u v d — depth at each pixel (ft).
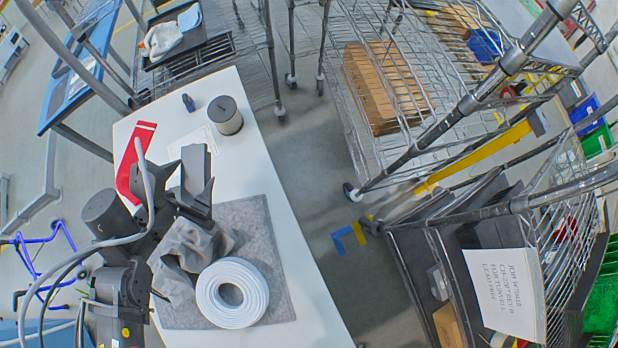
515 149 4.665
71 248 3.610
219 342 1.416
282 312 1.523
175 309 1.477
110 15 2.283
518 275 0.881
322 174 4.410
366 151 4.571
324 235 4.041
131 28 6.120
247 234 1.725
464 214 1.432
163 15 2.795
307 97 4.962
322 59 4.029
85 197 4.097
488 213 1.155
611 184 3.188
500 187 2.105
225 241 1.574
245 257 1.664
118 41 5.920
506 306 0.974
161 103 2.130
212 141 1.986
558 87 1.018
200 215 1.019
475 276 1.353
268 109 4.855
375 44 3.355
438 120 4.854
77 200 4.054
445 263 1.856
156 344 3.102
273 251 1.686
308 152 4.550
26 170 4.220
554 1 0.287
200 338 1.415
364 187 3.211
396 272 3.793
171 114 2.084
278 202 1.826
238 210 1.785
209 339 1.419
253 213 1.780
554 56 0.617
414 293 2.836
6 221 3.176
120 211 0.689
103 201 0.657
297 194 4.282
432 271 2.791
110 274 0.580
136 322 0.557
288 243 1.722
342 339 1.453
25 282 2.775
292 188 4.317
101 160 4.433
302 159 4.503
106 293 0.525
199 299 1.375
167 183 1.856
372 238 4.018
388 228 3.017
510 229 1.550
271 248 1.694
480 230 1.566
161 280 1.438
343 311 3.565
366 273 3.804
